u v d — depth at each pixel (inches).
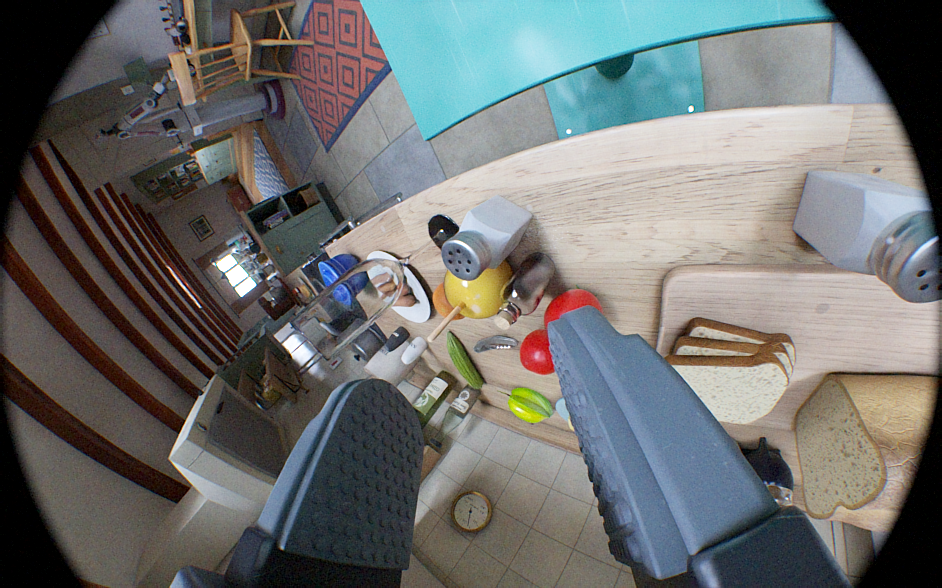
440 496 18.89
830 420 2.56
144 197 77.36
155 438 25.38
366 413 2.08
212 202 142.48
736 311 4.85
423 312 18.07
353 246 18.43
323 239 36.40
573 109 24.87
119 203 50.56
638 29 2.61
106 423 15.26
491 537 14.35
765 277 3.73
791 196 2.56
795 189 2.40
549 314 8.48
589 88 21.49
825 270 2.42
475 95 6.18
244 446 20.26
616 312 8.86
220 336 115.88
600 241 7.35
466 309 9.87
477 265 6.65
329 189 75.13
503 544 13.58
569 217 7.45
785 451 5.84
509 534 14.13
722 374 5.05
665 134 3.93
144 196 76.73
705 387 5.75
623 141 4.73
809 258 2.83
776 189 2.77
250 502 16.66
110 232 37.41
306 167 73.07
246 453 19.48
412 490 2.17
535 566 11.39
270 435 29.26
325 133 54.12
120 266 41.28
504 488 17.69
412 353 22.32
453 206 10.02
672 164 4.32
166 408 32.15
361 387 2.19
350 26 25.98
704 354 5.61
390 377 24.29
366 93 38.39
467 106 6.63
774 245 3.48
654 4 1.98
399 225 13.09
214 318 125.65
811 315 3.03
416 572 11.83
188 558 10.88
